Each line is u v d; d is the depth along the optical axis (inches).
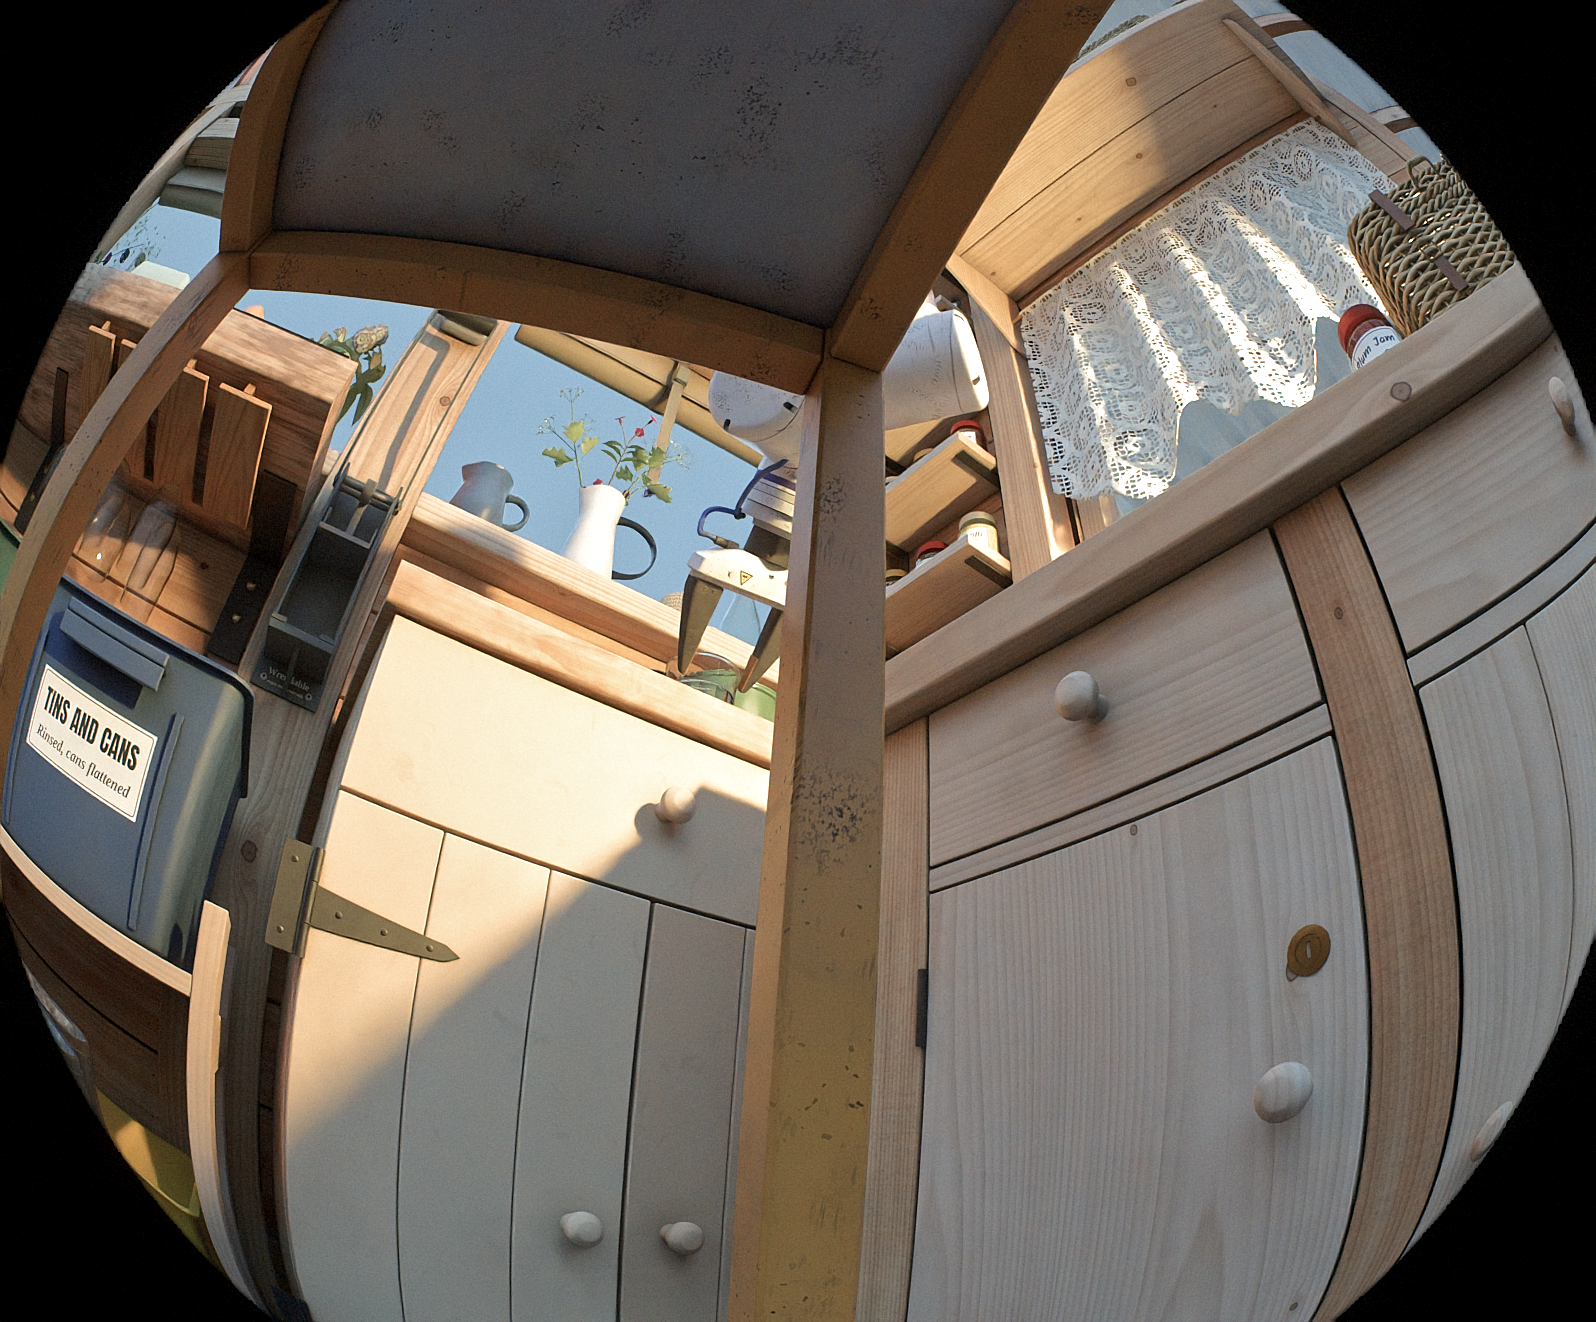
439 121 9.12
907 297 11.33
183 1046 22.86
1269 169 43.05
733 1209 24.79
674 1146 24.78
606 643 50.80
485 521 44.94
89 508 7.36
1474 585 13.10
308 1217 15.46
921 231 10.31
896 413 28.89
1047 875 21.48
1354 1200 10.04
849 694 9.37
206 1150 13.05
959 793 25.55
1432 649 13.97
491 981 23.68
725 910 30.37
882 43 8.35
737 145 10.05
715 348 12.36
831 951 7.81
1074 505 50.26
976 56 8.35
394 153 9.49
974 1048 20.88
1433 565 14.32
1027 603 24.47
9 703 5.41
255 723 31.87
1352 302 32.49
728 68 8.84
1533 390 11.11
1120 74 41.31
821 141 9.95
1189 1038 15.85
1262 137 41.87
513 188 10.51
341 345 43.25
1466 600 13.26
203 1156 12.82
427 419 44.44
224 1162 19.23
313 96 7.76
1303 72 36.79
